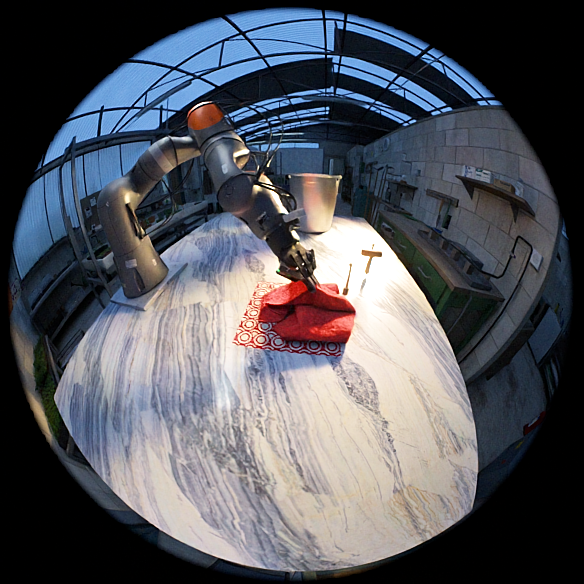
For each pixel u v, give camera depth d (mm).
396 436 214
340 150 6708
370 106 2702
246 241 868
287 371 343
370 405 274
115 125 858
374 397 286
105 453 99
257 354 374
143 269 490
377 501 117
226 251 781
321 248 796
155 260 543
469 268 624
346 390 305
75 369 219
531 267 237
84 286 1618
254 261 698
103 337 352
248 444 223
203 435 224
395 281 598
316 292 407
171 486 121
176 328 419
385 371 329
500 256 515
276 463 199
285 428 251
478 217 680
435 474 118
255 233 405
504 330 461
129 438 165
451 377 281
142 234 451
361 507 115
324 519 106
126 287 469
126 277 455
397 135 1679
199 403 273
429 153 1089
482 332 672
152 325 420
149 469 131
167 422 226
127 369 295
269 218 372
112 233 343
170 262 689
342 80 1817
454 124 493
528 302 270
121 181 296
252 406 282
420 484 115
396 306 491
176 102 1520
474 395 753
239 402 286
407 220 1434
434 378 292
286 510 126
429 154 1097
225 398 289
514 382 565
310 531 86
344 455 205
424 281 838
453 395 243
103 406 191
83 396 174
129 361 314
